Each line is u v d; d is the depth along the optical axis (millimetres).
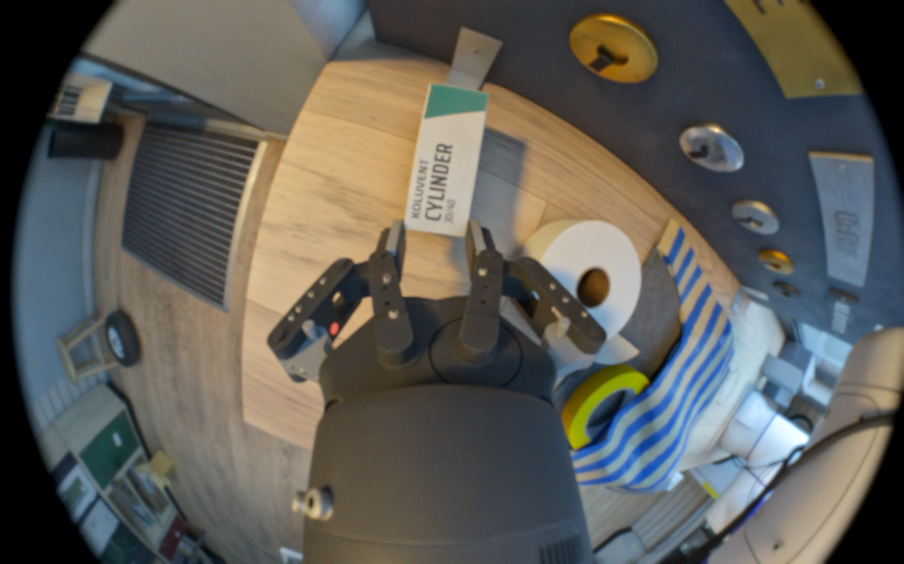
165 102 345
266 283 209
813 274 113
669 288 270
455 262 231
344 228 209
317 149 188
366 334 93
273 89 244
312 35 122
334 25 135
